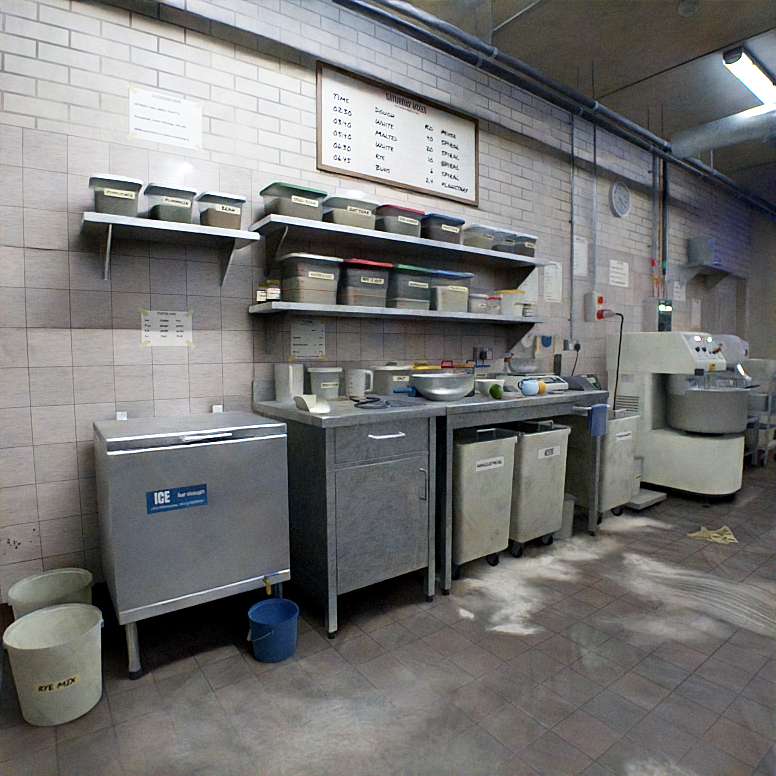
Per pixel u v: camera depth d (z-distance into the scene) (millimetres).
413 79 2805
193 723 1434
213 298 2232
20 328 1810
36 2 1747
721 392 3354
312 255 2232
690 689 1555
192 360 2195
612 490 3086
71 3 1815
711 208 5253
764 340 5946
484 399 2418
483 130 3153
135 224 1801
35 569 1879
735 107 3587
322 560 1913
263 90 2298
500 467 2403
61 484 1920
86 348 1947
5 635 1419
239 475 1789
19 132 1759
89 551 1991
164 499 1640
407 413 2007
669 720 1421
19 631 1490
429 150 2888
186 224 1908
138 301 2049
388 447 2002
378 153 2683
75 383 1931
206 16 2119
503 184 3289
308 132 2448
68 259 1888
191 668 1701
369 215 2412
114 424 1845
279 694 1575
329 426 1801
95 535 2002
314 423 1830
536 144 3466
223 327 2267
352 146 2586
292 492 2108
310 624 2004
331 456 1847
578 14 2621
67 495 1935
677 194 4761
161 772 1247
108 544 1678
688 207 4916
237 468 1783
